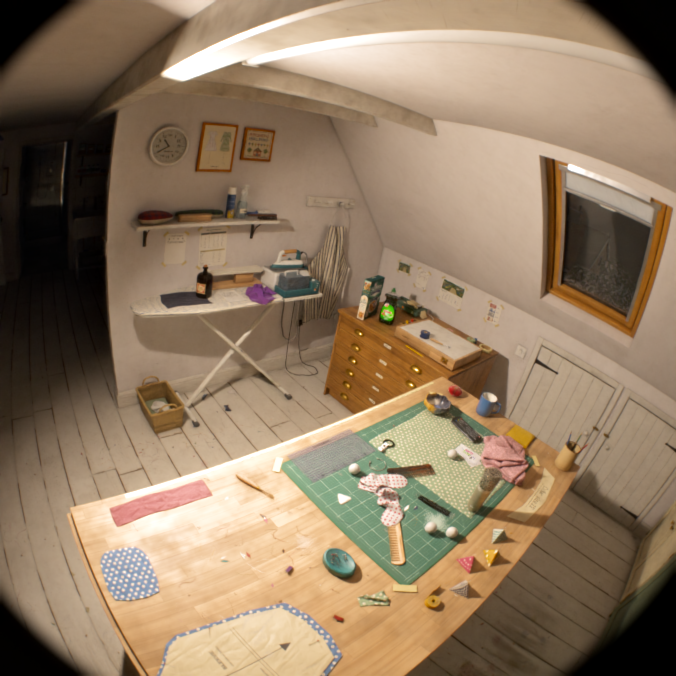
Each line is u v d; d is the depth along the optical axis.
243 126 2.279
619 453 2.155
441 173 2.308
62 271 4.704
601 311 2.148
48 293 4.013
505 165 1.840
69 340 3.225
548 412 2.645
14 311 3.448
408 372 2.546
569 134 1.123
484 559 0.983
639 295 1.750
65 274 4.624
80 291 4.223
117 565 0.764
